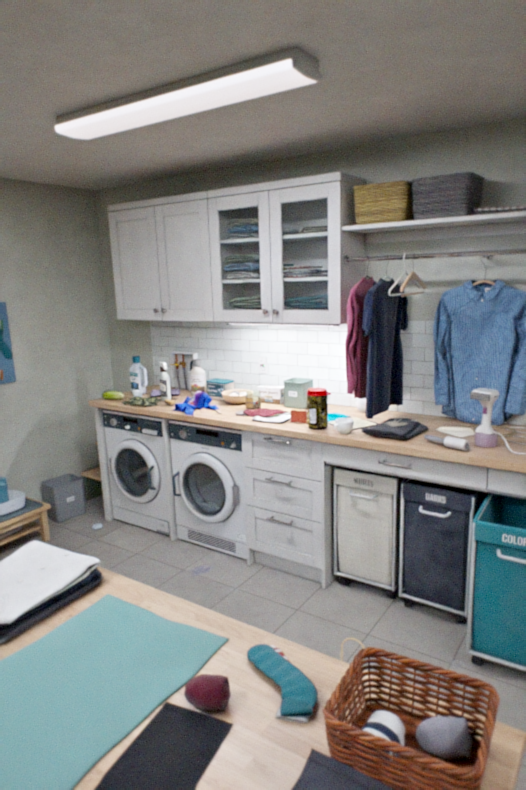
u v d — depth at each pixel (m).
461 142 2.853
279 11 1.531
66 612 1.441
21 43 1.680
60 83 2.026
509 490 2.460
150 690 1.151
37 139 2.798
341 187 2.934
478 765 0.819
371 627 2.793
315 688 1.118
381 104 2.404
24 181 3.894
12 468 4.028
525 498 2.450
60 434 4.340
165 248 3.674
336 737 0.976
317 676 1.182
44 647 1.298
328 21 1.601
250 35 1.676
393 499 2.877
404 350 3.233
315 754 0.958
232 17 1.557
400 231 3.097
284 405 3.529
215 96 2.010
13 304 3.914
